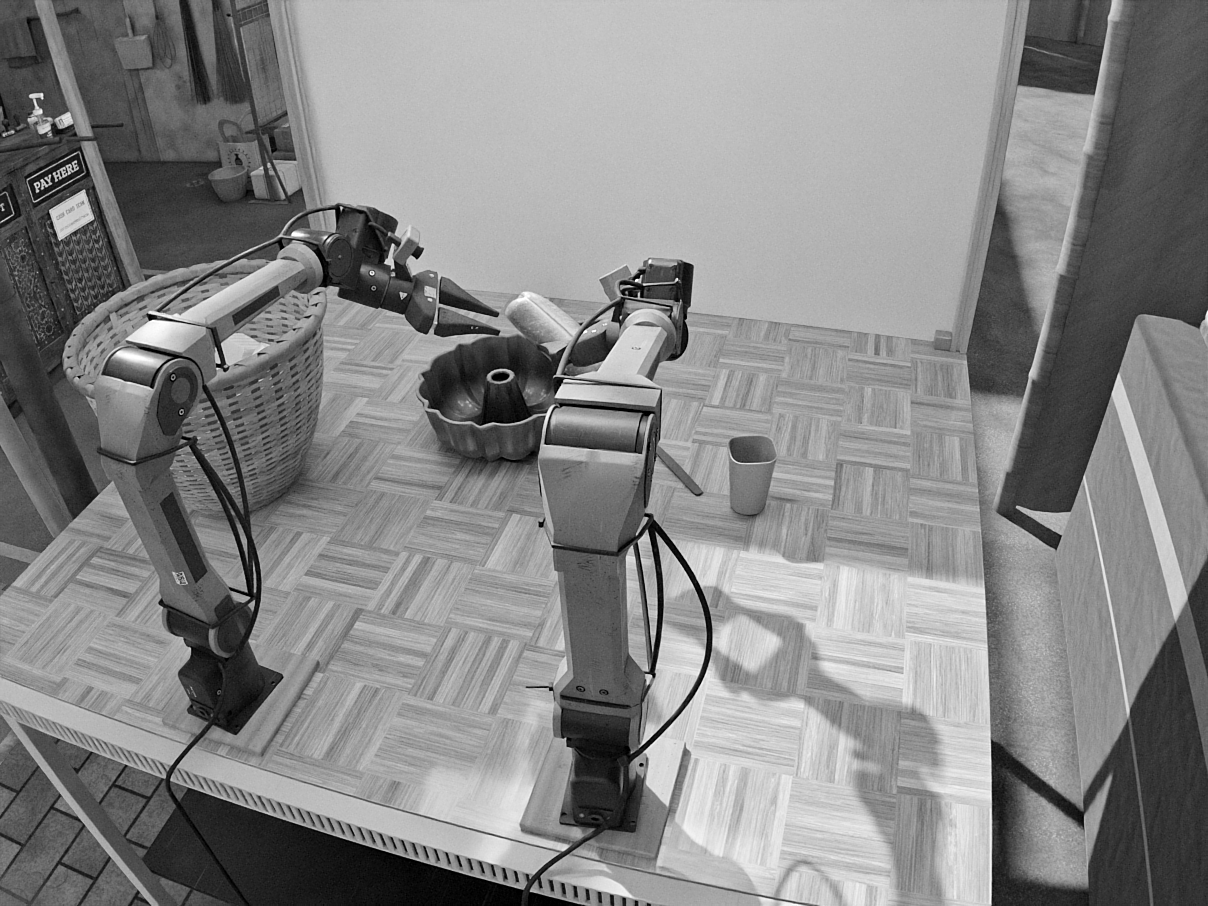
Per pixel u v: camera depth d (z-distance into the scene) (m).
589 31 1.463
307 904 1.440
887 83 1.385
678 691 1.028
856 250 1.572
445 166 1.687
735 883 0.836
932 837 0.862
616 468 0.673
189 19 4.757
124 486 0.808
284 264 0.947
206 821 1.566
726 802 0.910
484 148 1.644
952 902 0.803
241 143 4.680
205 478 1.179
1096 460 2.070
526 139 1.612
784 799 0.909
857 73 1.389
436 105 1.616
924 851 0.850
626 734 0.817
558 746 0.960
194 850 1.516
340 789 0.930
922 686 1.017
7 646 1.087
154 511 0.820
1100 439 2.059
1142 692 1.537
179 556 0.860
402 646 1.092
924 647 1.064
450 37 1.530
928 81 1.364
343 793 0.930
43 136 2.989
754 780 0.930
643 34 1.444
